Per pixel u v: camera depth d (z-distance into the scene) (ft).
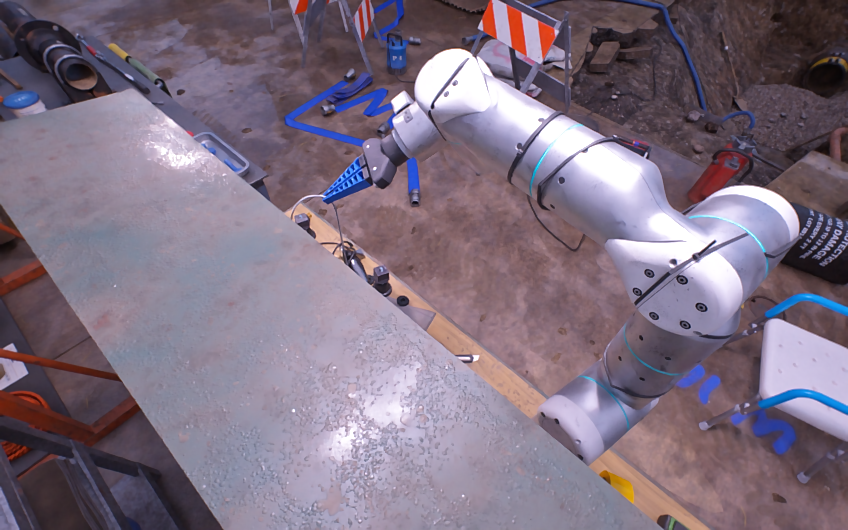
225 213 2.179
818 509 5.683
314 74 12.241
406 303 4.044
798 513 5.641
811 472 5.714
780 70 22.064
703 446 6.131
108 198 2.154
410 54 13.320
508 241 8.484
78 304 1.719
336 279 1.966
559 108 11.748
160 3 14.776
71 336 6.715
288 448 1.437
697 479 5.841
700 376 6.825
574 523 1.383
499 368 3.713
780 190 9.952
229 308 1.790
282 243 2.082
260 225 2.149
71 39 6.011
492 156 1.669
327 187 9.222
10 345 6.302
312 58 12.836
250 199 2.275
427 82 1.781
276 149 9.967
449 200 9.143
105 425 5.718
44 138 2.424
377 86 11.997
